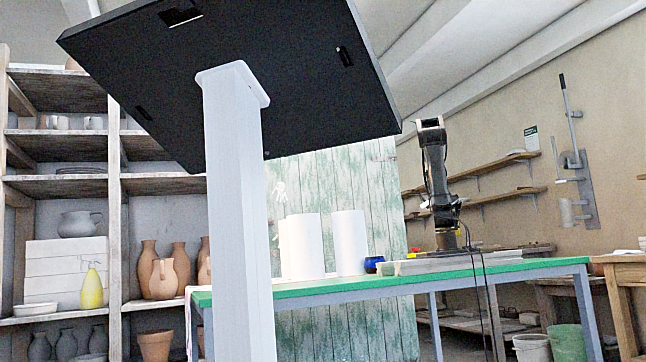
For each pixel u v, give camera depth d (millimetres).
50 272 2009
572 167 3339
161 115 511
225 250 412
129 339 2320
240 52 426
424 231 5497
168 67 453
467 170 4340
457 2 2763
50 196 2282
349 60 422
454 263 1283
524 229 3961
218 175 426
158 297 2060
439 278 1237
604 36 3198
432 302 2226
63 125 2061
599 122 3252
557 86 3589
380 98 449
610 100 3168
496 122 4258
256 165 441
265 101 464
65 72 2018
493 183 4319
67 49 451
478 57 3953
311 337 2144
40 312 1841
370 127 483
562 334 2739
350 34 395
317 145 517
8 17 2743
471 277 1282
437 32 2984
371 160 2430
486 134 4394
